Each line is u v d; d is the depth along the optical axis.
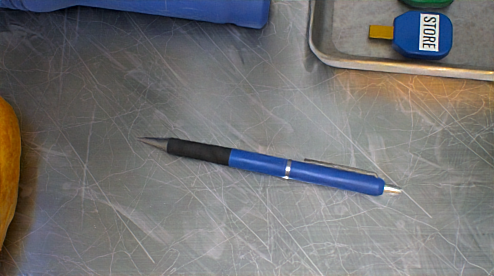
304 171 0.387
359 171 0.396
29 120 0.413
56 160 0.405
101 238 0.389
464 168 0.394
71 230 0.391
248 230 0.388
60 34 0.430
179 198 0.395
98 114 0.413
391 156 0.398
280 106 0.410
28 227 0.393
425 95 0.409
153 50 0.424
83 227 0.392
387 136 0.402
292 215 0.389
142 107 0.413
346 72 0.415
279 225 0.388
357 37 0.419
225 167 0.399
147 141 0.399
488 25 0.419
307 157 0.400
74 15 0.434
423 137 0.401
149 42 0.426
